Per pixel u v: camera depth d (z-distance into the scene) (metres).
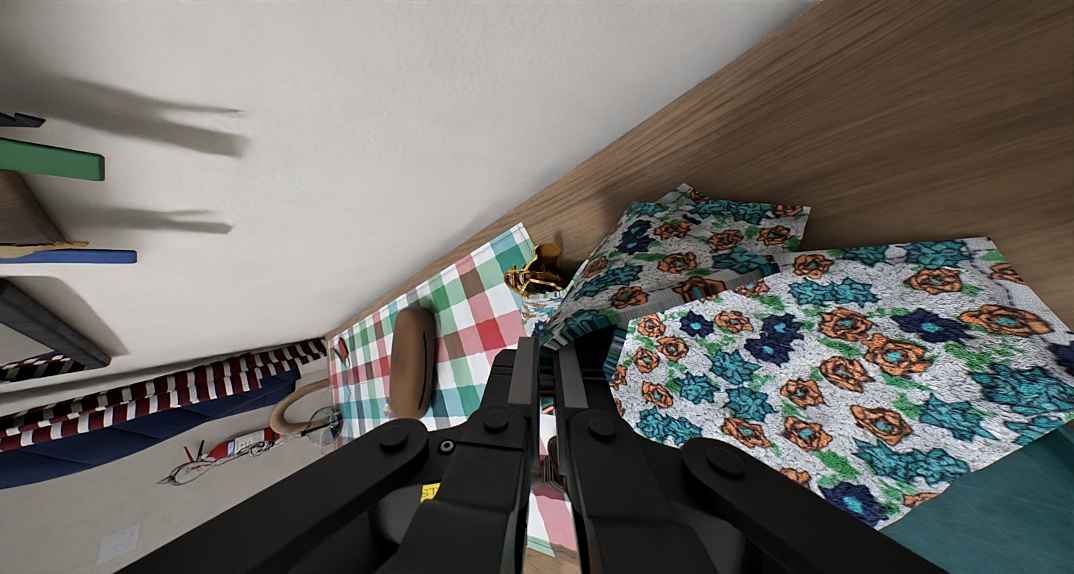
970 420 0.089
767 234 0.135
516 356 0.087
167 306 0.344
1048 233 0.097
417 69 0.145
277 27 0.114
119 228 0.198
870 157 0.126
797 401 0.114
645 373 0.143
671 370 0.137
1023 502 0.094
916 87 0.119
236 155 0.166
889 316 0.108
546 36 0.146
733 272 0.085
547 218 0.248
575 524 0.055
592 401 0.071
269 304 0.434
